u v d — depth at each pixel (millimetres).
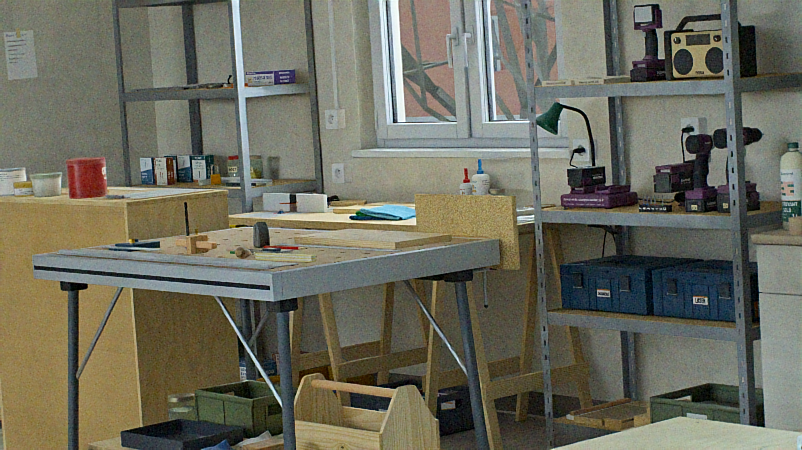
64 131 8910
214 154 8897
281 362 4938
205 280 5046
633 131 6940
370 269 5032
